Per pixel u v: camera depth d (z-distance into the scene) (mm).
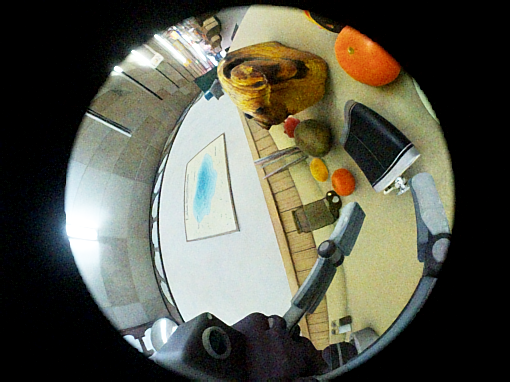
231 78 69
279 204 441
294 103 104
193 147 955
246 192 528
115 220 655
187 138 1173
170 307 708
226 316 405
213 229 563
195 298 538
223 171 625
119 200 799
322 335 173
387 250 65
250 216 491
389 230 64
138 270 745
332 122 118
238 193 546
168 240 832
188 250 644
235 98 101
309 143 143
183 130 1493
